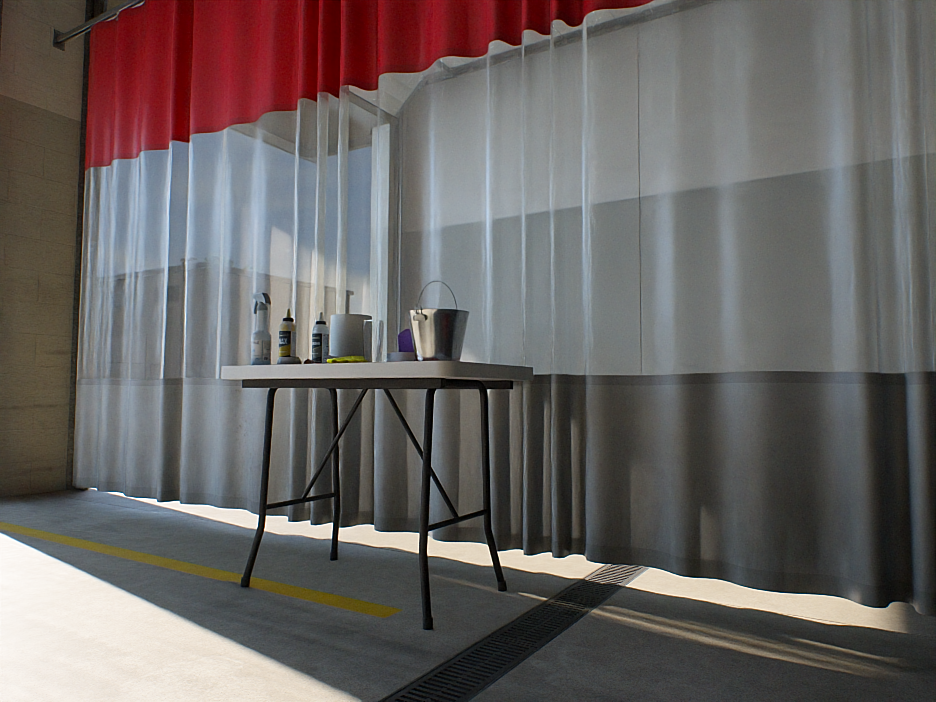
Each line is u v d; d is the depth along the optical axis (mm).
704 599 2138
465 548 2821
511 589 2235
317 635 1802
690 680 1532
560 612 2006
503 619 1938
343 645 1732
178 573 2409
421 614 1978
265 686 1488
